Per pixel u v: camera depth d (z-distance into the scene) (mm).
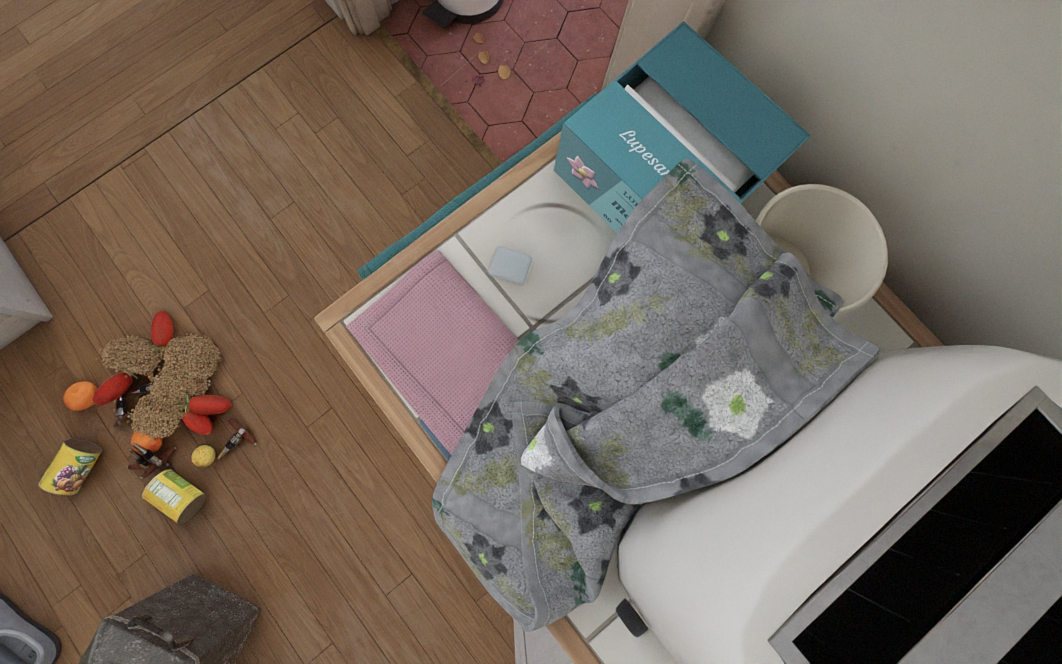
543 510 382
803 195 370
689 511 301
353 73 1399
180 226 1322
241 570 1175
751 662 209
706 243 342
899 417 238
